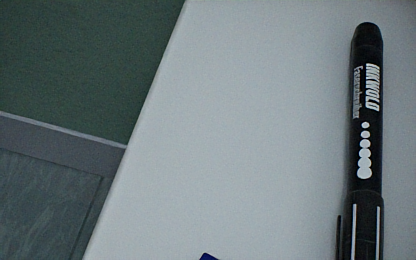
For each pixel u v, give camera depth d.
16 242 1.272
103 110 1.229
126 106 1.210
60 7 1.116
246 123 0.448
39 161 1.336
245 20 0.479
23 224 1.286
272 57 0.468
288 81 0.461
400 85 0.461
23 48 1.186
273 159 0.439
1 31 1.174
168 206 0.426
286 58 0.468
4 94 1.262
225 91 0.457
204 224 0.422
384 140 0.445
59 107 1.249
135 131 0.446
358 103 0.440
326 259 0.414
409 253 0.416
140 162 0.437
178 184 0.432
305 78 0.462
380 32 0.465
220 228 0.421
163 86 0.458
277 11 0.483
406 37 0.476
